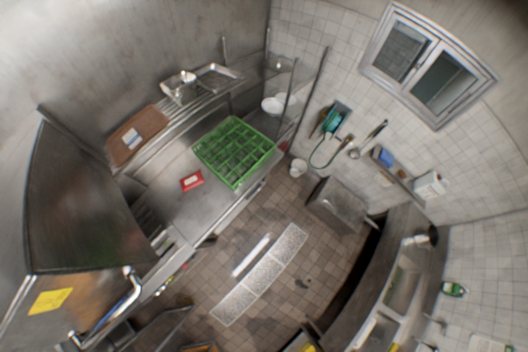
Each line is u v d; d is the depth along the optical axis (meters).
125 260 0.298
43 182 0.163
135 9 0.304
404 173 0.859
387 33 0.482
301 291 1.358
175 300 1.229
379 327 0.628
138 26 0.370
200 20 0.562
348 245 1.608
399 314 0.572
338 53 0.777
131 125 0.621
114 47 0.355
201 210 0.986
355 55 0.704
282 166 2.130
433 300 0.433
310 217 1.797
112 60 0.387
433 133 0.586
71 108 0.341
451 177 0.579
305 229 1.725
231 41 0.826
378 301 0.643
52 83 0.219
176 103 0.674
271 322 1.170
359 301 0.789
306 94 1.253
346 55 0.748
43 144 0.201
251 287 1.386
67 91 0.290
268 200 1.893
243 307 1.262
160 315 1.027
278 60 0.909
